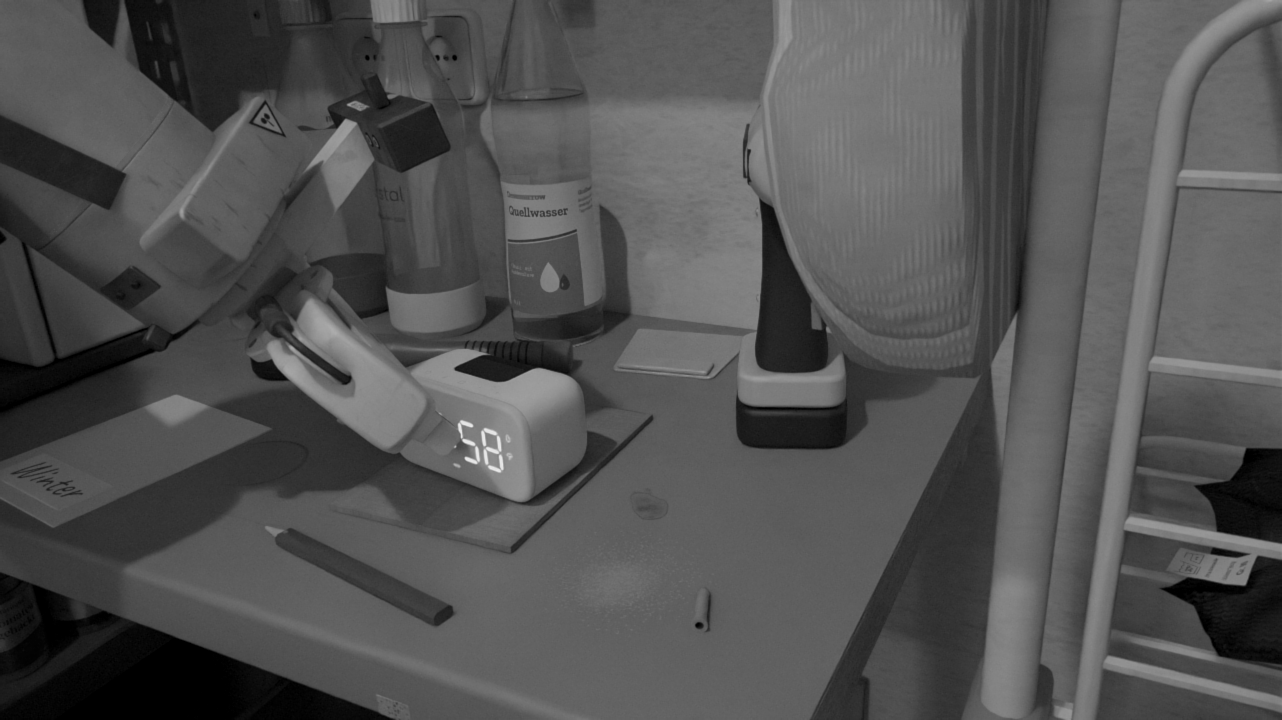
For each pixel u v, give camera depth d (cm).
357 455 65.3
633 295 88.4
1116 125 66.2
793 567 51.1
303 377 47.2
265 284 57.3
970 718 41.2
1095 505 75.9
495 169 90.4
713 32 76.6
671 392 72.5
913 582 85.6
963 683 86.9
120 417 72.6
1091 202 33.2
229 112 103.3
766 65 75.6
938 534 82.9
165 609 53.4
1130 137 66.1
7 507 61.0
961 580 83.4
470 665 45.1
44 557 57.6
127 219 45.8
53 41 43.6
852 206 28.7
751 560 51.9
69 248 46.2
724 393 71.9
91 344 80.0
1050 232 33.7
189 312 48.8
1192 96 28.4
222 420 71.3
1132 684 79.7
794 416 62.3
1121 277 69.4
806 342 61.2
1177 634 76.5
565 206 77.6
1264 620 45.3
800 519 55.4
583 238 79.3
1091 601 35.7
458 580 51.5
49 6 44.5
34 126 43.0
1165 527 33.6
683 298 86.1
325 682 48.9
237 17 98.2
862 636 47.8
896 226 28.5
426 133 49.7
